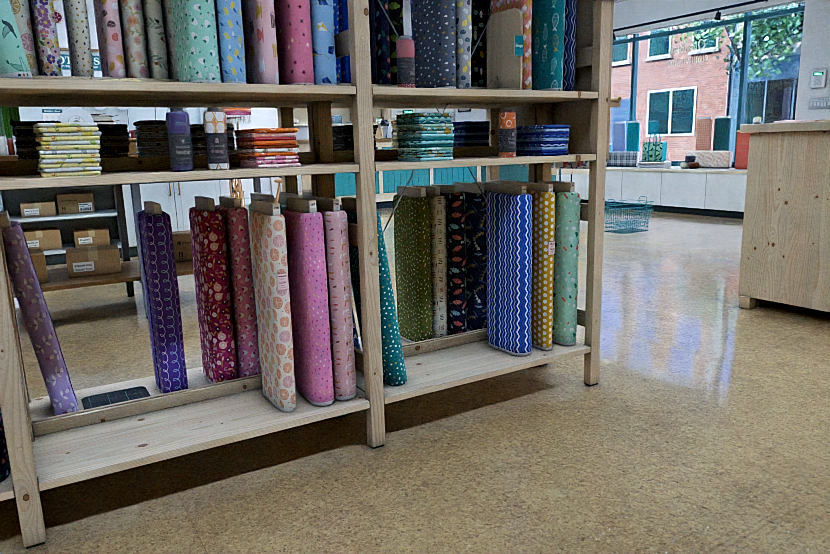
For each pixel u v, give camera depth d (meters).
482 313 2.484
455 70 1.958
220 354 1.991
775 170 3.169
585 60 2.206
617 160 8.734
